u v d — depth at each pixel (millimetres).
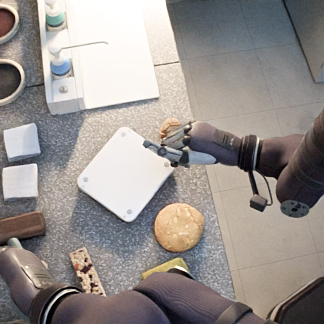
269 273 1794
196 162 840
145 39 1098
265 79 2114
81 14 1126
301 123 2034
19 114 1031
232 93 2086
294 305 1504
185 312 449
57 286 498
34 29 1117
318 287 1525
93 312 444
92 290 879
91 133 1015
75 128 1019
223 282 899
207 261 914
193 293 464
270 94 2086
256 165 839
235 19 2238
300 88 2099
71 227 938
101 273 904
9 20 1121
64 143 1006
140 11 1129
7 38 1097
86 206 954
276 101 2073
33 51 1093
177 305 455
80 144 1005
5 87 1051
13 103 1041
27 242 926
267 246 1834
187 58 2153
